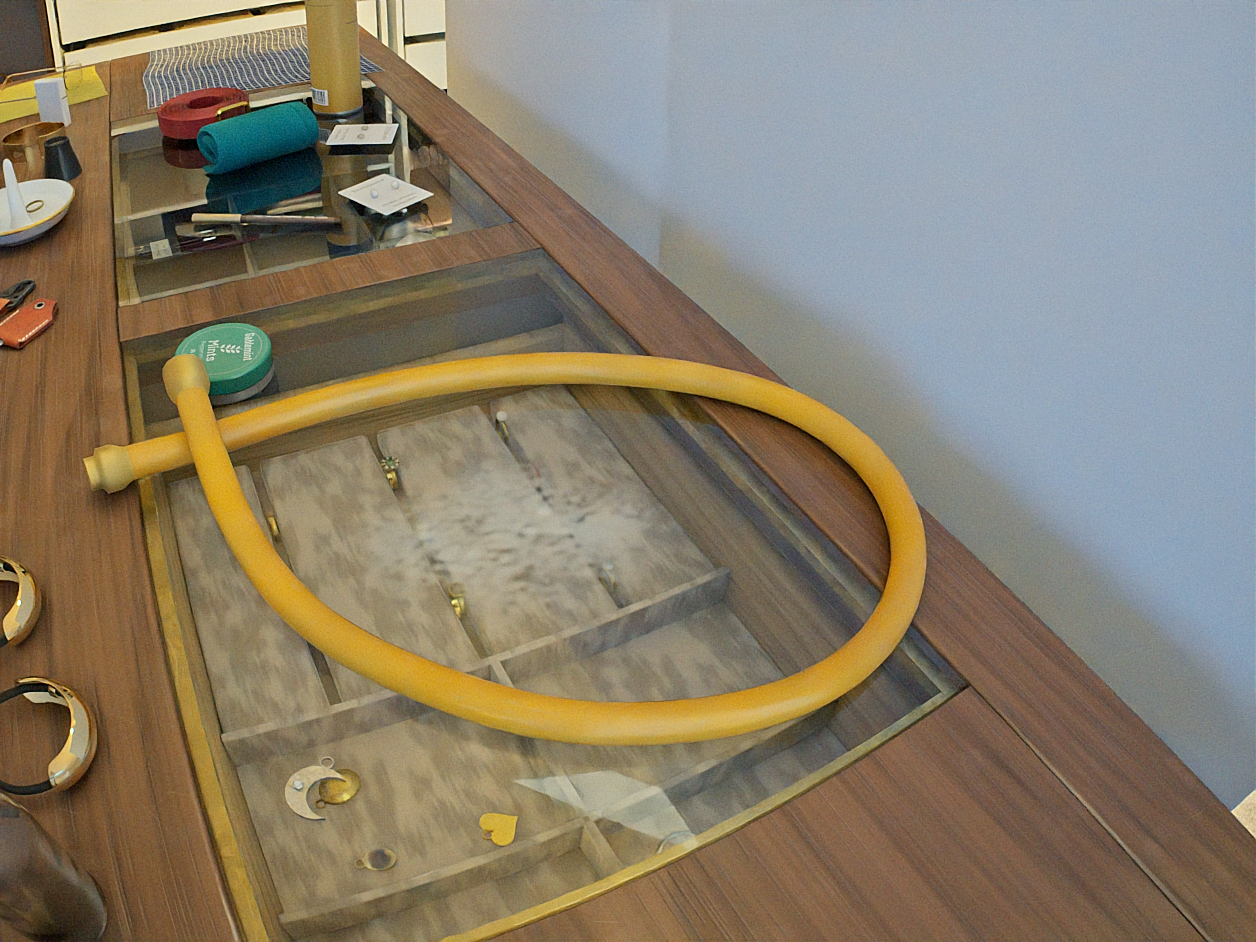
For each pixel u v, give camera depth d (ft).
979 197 1.488
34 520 1.312
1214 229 1.018
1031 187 1.364
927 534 1.297
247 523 1.258
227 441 1.459
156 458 1.390
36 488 1.379
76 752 0.898
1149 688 1.193
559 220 2.249
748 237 2.220
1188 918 0.620
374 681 1.071
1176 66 1.022
